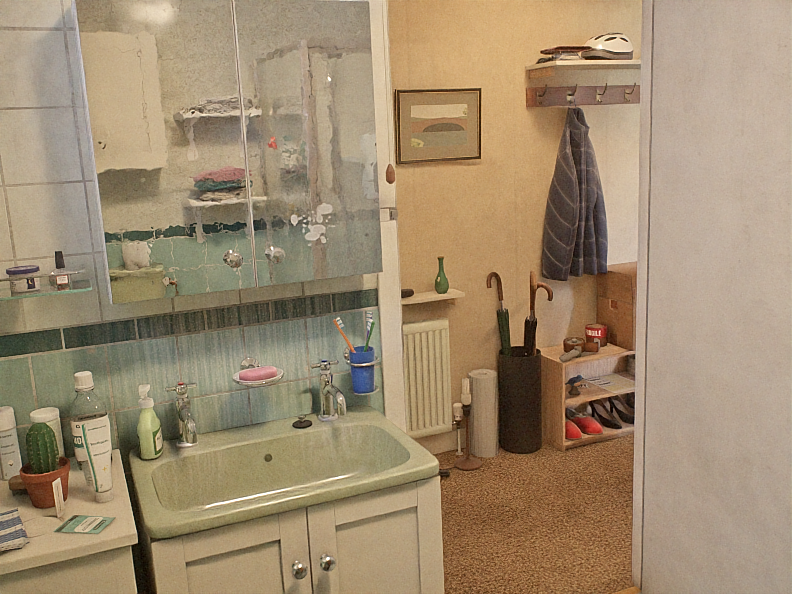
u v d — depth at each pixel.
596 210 3.746
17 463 1.639
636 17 3.798
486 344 3.781
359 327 1.969
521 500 3.247
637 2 3.785
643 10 2.254
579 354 3.698
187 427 1.664
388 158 1.907
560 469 3.525
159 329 1.773
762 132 1.856
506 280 3.763
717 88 1.971
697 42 2.016
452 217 3.589
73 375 1.717
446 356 3.608
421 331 3.527
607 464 3.553
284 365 1.907
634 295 3.702
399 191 3.462
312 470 1.845
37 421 1.628
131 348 1.756
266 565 1.518
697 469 2.206
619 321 3.819
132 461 1.703
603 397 3.761
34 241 1.640
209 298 1.806
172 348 1.792
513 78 3.590
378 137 1.887
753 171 1.895
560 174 3.649
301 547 1.532
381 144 1.893
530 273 3.471
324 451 1.854
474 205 3.623
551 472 3.498
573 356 3.659
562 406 3.665
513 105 3.614
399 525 1.622
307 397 1.946
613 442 3.798
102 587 1.390
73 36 1.603
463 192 3.589
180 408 1.749
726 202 1.988
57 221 1.651
